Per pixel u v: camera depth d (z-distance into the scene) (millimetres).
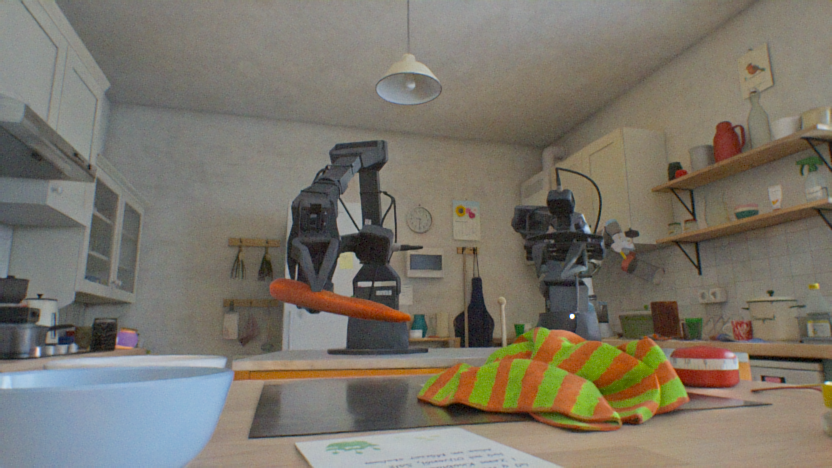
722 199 2638
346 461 240
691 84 2874
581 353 392
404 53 2924
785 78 2331
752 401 424
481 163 4240
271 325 3528
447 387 433
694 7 2532
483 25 2663
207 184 3585
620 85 3332
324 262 559
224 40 2777
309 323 2973
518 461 237
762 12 2459
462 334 3892
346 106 3601
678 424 331
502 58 2988
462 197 4131
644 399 359
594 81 3275
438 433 304
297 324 2953
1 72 1596
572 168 3455
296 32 2709
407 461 239
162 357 353
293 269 641
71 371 223
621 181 2934
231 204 3605
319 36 2748
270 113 3704
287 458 252
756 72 2460
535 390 365
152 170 3499
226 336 3390
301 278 618
